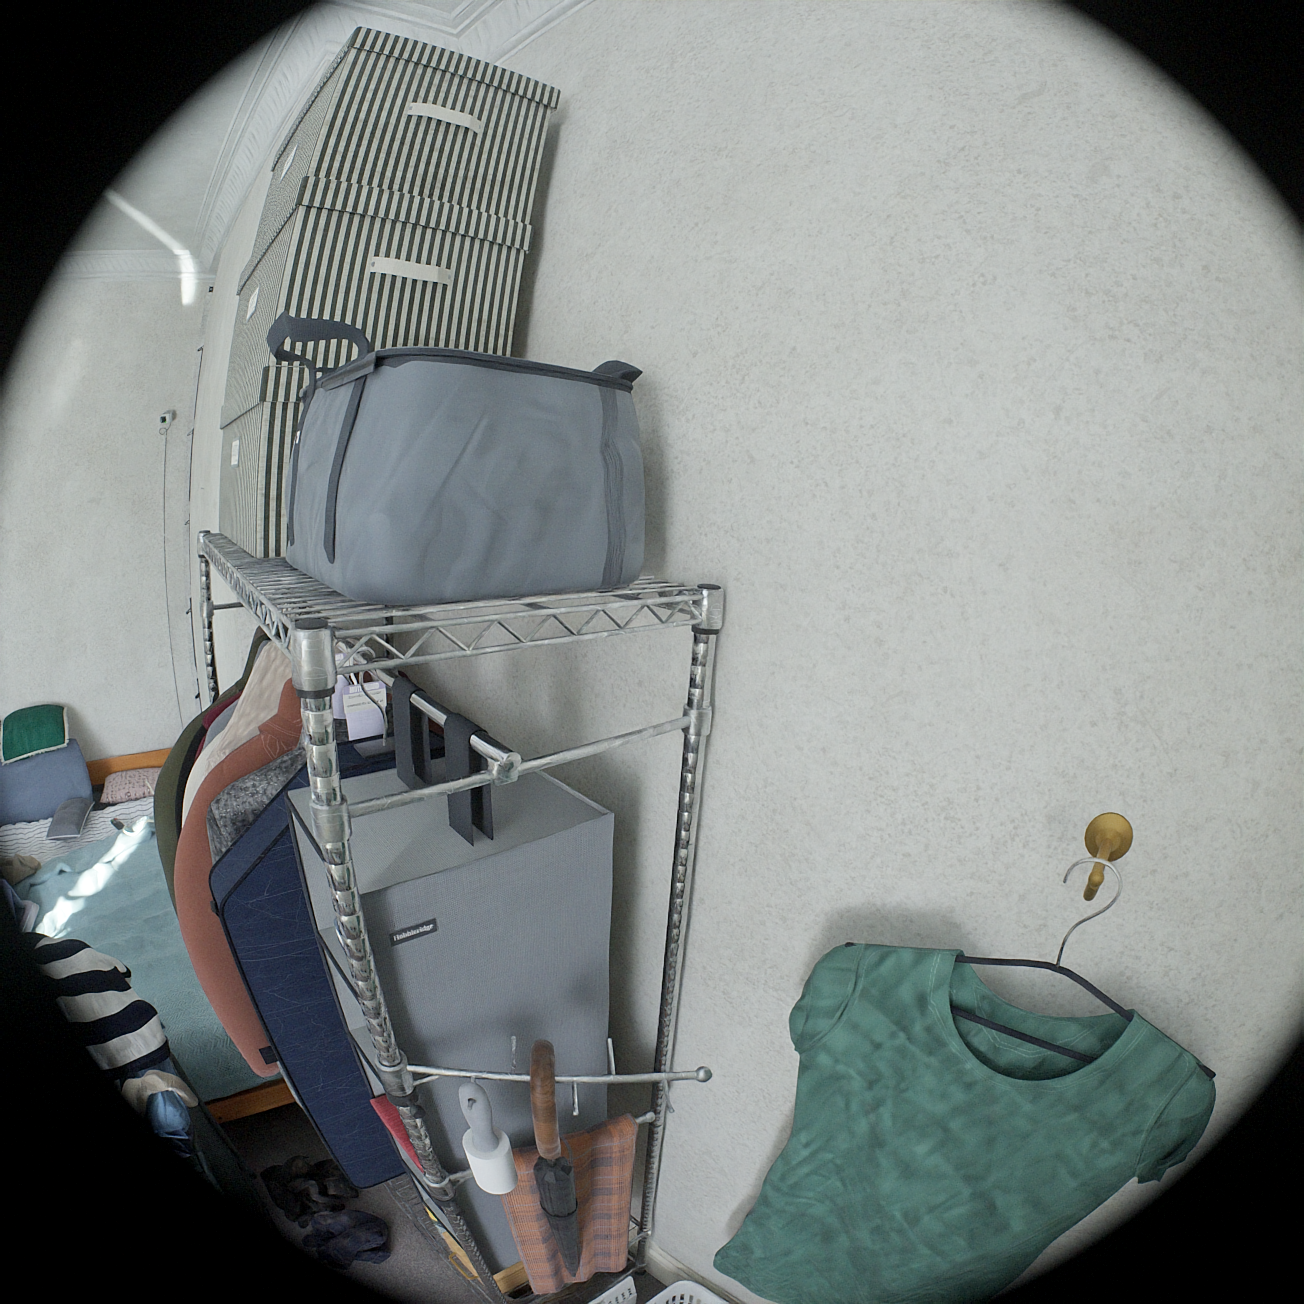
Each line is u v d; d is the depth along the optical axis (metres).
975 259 0.488
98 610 2.104
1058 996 0.493
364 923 0.449
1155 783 0.436
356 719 0.769
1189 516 0.400
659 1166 0.983
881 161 0.525
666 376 0.757
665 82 0.695
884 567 0.600
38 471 1.707
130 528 2.174
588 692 0.916
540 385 0.529
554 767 0.996
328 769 0.407
